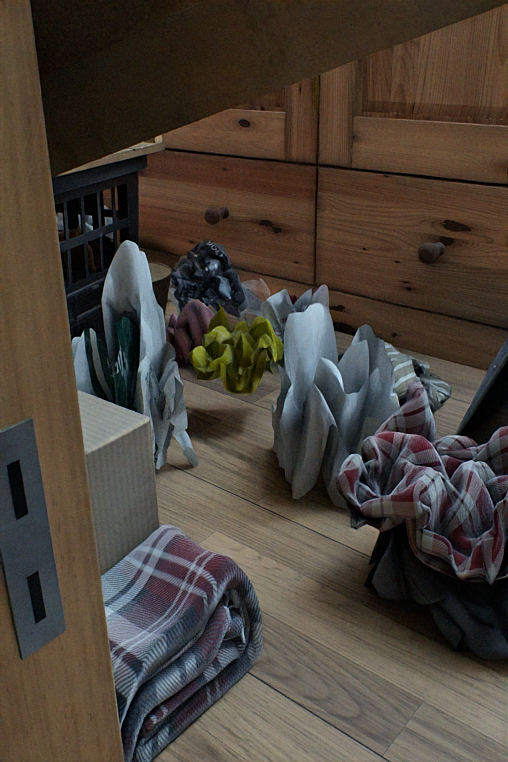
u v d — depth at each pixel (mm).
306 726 593
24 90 273
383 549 719
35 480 324
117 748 428
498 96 1063
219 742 581
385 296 1298
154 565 599
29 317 302
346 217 1295
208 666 587
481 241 1151
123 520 636
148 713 549
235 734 587
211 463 966
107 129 412
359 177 1251
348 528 834
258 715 604
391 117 1187
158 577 592
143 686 547
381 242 1267
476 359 1227
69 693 382
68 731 389
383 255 1273
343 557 788
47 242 299
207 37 356
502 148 1082
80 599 370
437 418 1073
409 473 645
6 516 317
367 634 685
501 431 648
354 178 1258
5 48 263
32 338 305
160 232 1613
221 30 352
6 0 258
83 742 402
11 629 339
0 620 332
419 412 707
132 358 904
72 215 1162
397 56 1139
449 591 657
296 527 837
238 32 350
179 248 1591
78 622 373
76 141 425
